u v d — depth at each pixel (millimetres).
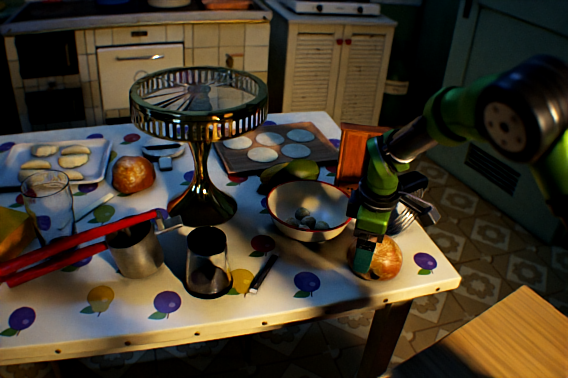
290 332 1650
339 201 949
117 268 789
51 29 1902
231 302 749
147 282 769
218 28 2207
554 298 1866
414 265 858
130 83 2194
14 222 786
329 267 838
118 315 701
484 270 2002
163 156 1100
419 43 3265
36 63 2000
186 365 1491
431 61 3152
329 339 1635
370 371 1036
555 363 651
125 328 682
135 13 2068
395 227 954
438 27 3014
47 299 710
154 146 1137
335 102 2747
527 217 2256
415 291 815
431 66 3161
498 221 2334
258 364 1522
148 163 1002
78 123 2253
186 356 1521
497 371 639
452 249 2115
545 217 2156
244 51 2314
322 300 769
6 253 752
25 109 2123
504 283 1936
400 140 564
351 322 1710
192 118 719
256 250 862
